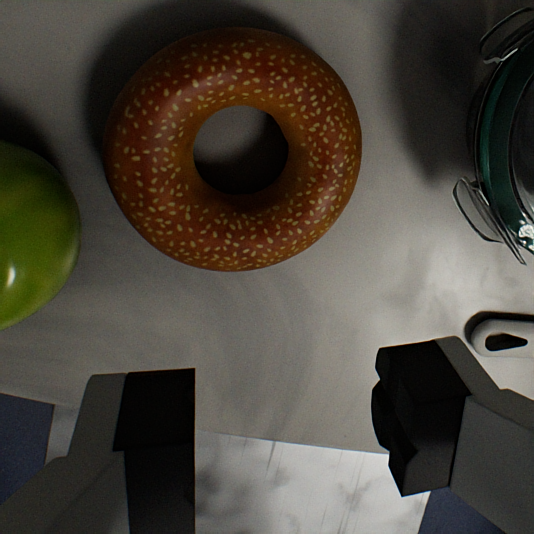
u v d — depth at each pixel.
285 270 0.241
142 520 0.059
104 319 0.213
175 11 0.214
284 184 0.213
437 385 0.077
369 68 0.248
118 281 0.215
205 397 0.232
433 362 0.082
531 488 0.068
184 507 0.061
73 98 0.203
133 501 0.058
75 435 0.057
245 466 0.361
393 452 0.078
